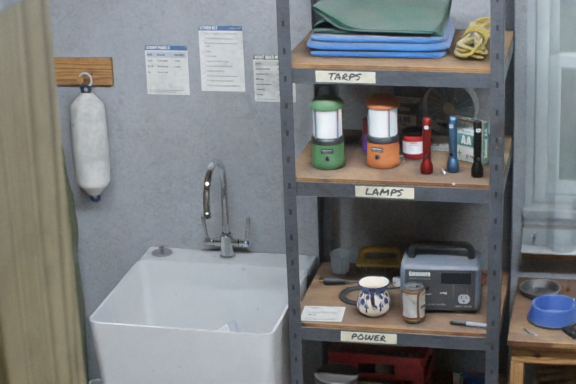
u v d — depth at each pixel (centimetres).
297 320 384.5
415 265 382.9
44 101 96.3
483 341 373.9
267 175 427.1
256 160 426.2
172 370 390.0
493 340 372.7
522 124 402.4
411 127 382.1
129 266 449.8
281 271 423.9
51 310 99.2
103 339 391.3
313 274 435.2
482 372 433.3
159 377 392.0
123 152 436.0
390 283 408.5
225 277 429.0
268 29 410.7
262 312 429.4
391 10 374.3
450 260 384.8
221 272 428.8
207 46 416.8
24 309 94.3
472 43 360.7
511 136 397.3
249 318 431.1
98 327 390.0
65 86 432.8
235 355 382.9
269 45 412.3
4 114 89.7
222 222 429.3
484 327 375.1
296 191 371.4
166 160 433.4
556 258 410.6
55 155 98.8
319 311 390.7
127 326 387.5
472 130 371.9
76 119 421.7
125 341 389.7
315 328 384.4
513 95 391.2
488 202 359.7
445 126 396.0
